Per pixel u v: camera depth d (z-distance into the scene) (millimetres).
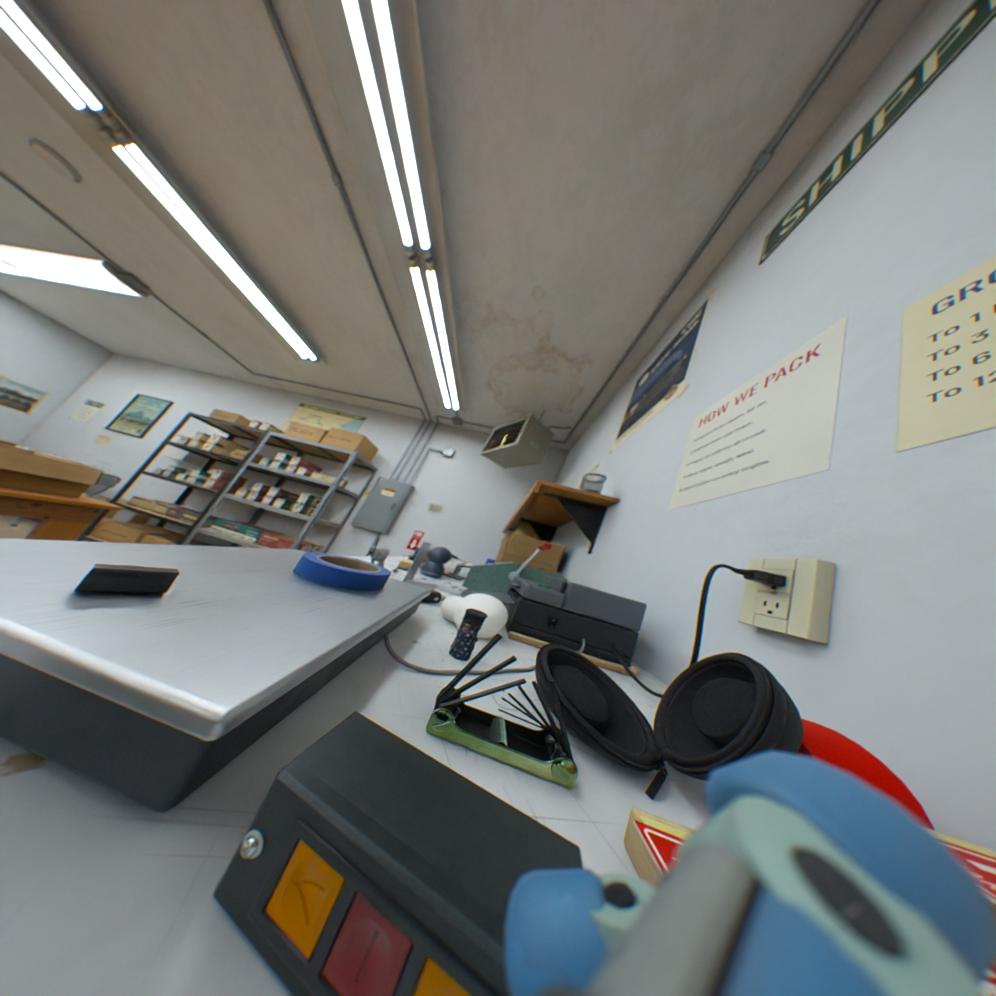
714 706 183
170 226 1299
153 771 86
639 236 928
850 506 277
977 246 270
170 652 105
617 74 649
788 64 584
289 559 339
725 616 354
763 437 421
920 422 253
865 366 323
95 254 1729
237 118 910
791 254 560
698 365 747
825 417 341
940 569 206
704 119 676
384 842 70
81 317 2634
